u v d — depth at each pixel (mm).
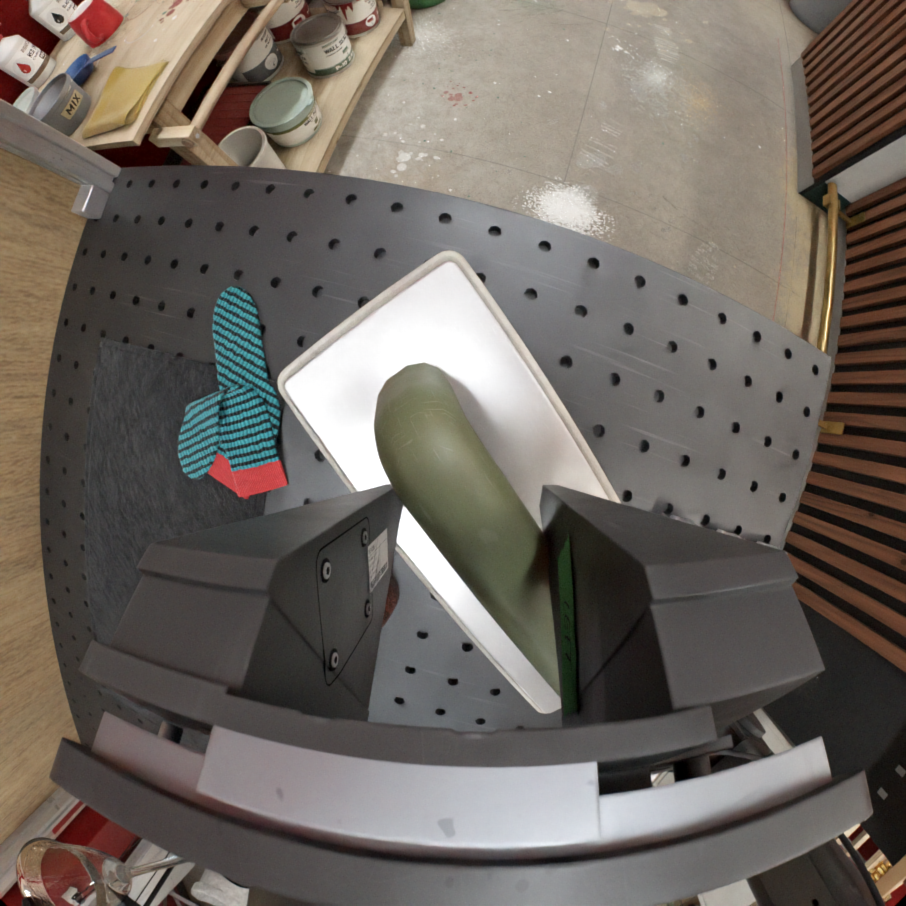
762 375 354
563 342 365
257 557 52
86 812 852
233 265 374
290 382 164
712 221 1059
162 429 393
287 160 925
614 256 353
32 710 379
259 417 375
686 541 58
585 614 75
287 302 375
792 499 365
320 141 915
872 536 703
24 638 388
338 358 162
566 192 1082
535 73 1035
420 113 1077
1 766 266
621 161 1059
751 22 897
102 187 351
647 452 371
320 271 370
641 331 359
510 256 359
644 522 73
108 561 419
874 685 519
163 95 361
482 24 1015
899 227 660
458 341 160
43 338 377
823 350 903
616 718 51
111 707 463
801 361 349
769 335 349
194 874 1679
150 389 389
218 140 907
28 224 285
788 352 354
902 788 289
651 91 1012
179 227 372
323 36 732
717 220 1057
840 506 839
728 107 991
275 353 381
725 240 1063
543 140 1067
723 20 916
